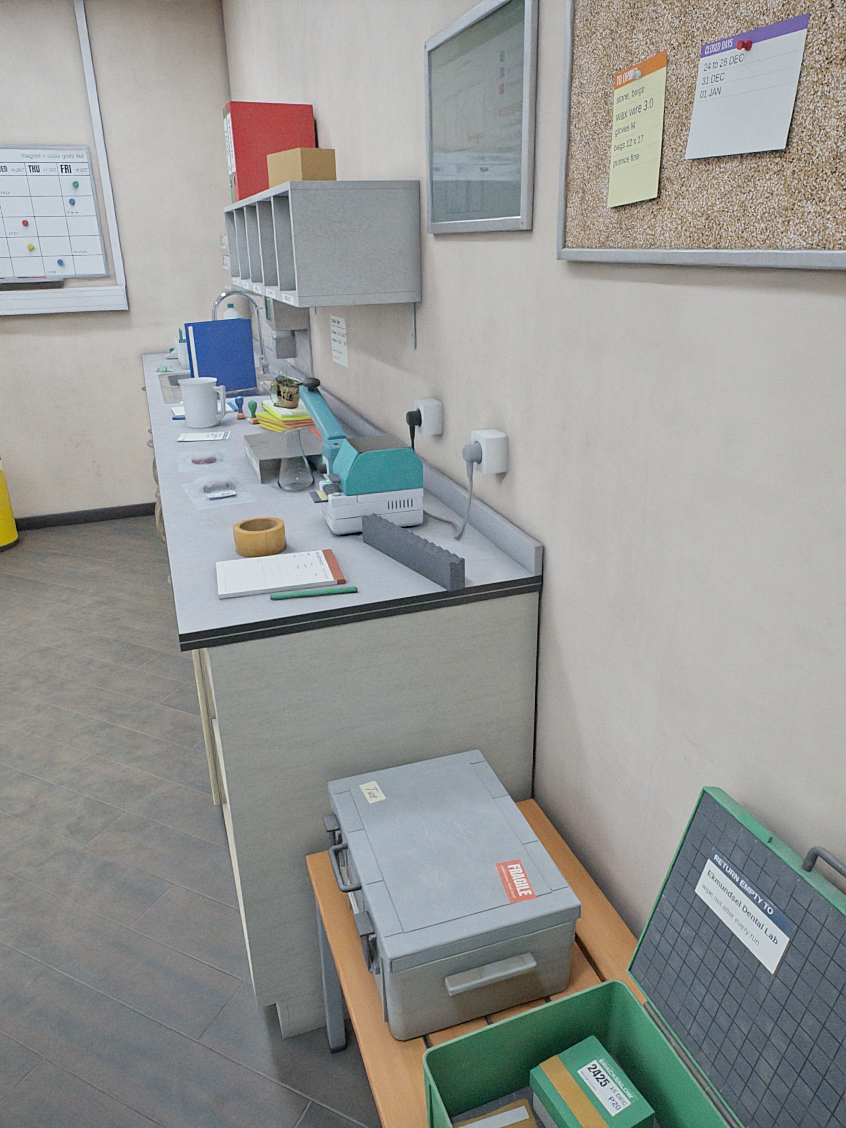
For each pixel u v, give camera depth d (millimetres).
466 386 1585
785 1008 789
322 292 1683
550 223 1183
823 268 709
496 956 1047
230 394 3103
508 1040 946
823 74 686
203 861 2001
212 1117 1414
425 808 1244
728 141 796
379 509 1562
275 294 1932
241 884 1389
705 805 915
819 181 705
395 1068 1024
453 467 1720
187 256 4195
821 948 764
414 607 1307
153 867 1986
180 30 3845
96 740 2503
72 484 4401
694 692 1008
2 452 4231
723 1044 847
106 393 4297
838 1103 728
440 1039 1060
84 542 4187
